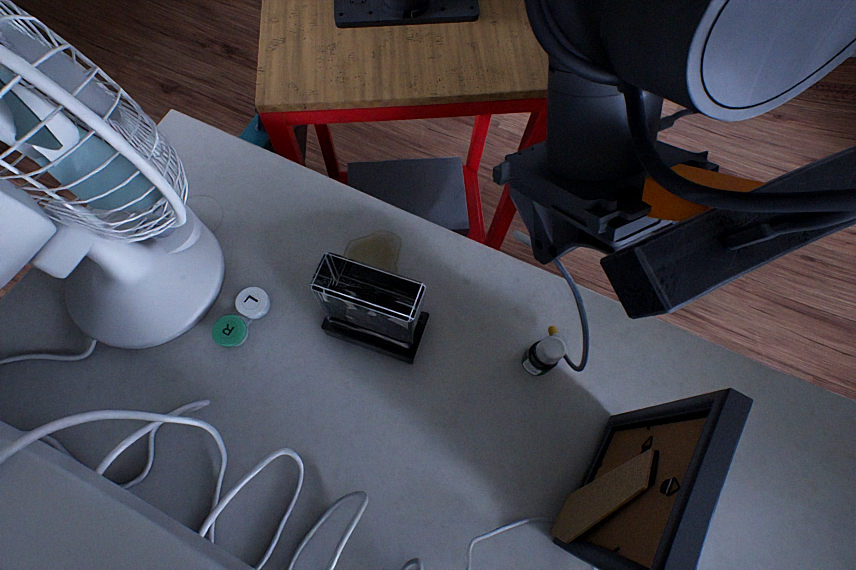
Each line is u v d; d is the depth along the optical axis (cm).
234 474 43.4
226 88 155.7
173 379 46.6
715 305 126.5
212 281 48.6
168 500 42.7
